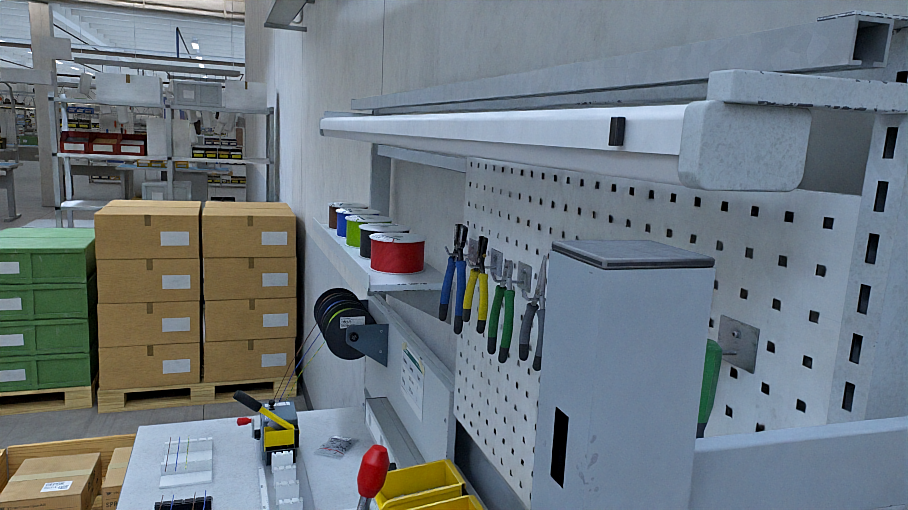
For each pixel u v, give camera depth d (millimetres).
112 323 4147
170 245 4169
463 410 1328
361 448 1984
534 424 1027
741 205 616
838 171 614
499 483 1362
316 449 1966
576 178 898
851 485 232
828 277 531
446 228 1668
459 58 1566
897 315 493
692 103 435
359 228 1675
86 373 4238
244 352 4436
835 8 617
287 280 4439
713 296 652
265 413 1810
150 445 1948
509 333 1027
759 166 443
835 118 617
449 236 1646
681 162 441
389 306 2032
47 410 4206
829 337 531
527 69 1222
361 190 2670
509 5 1295
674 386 187
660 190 728
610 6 963
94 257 4408
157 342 4251
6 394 4118
